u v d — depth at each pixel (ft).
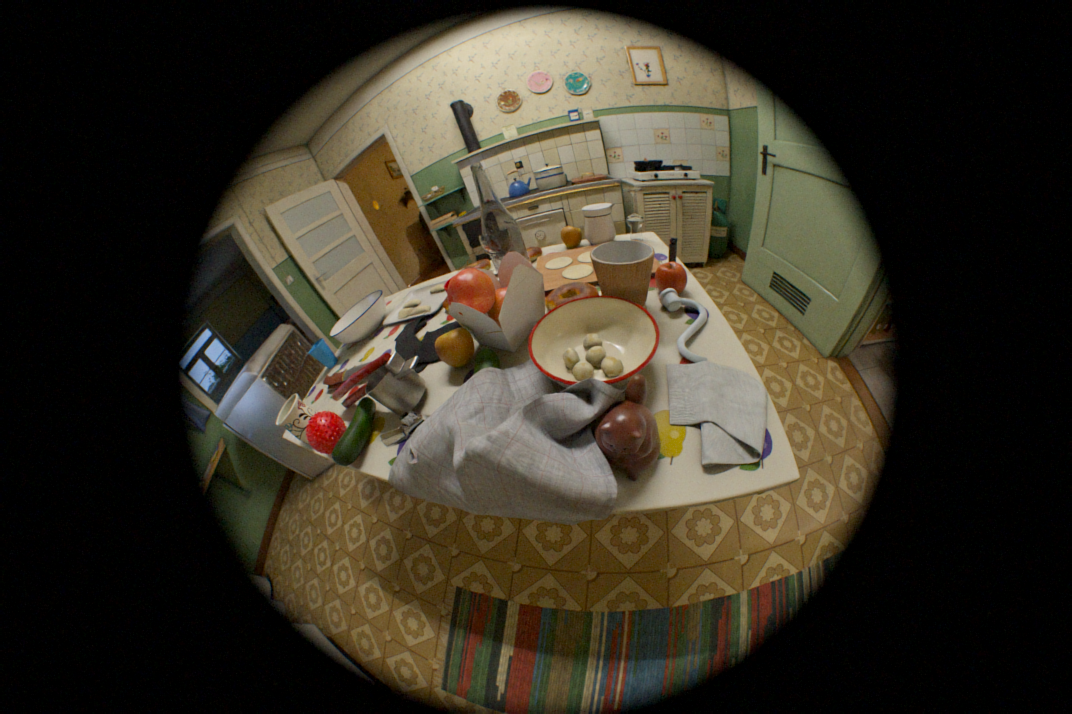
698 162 4.418
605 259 1.223
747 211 4.343
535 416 0.814
